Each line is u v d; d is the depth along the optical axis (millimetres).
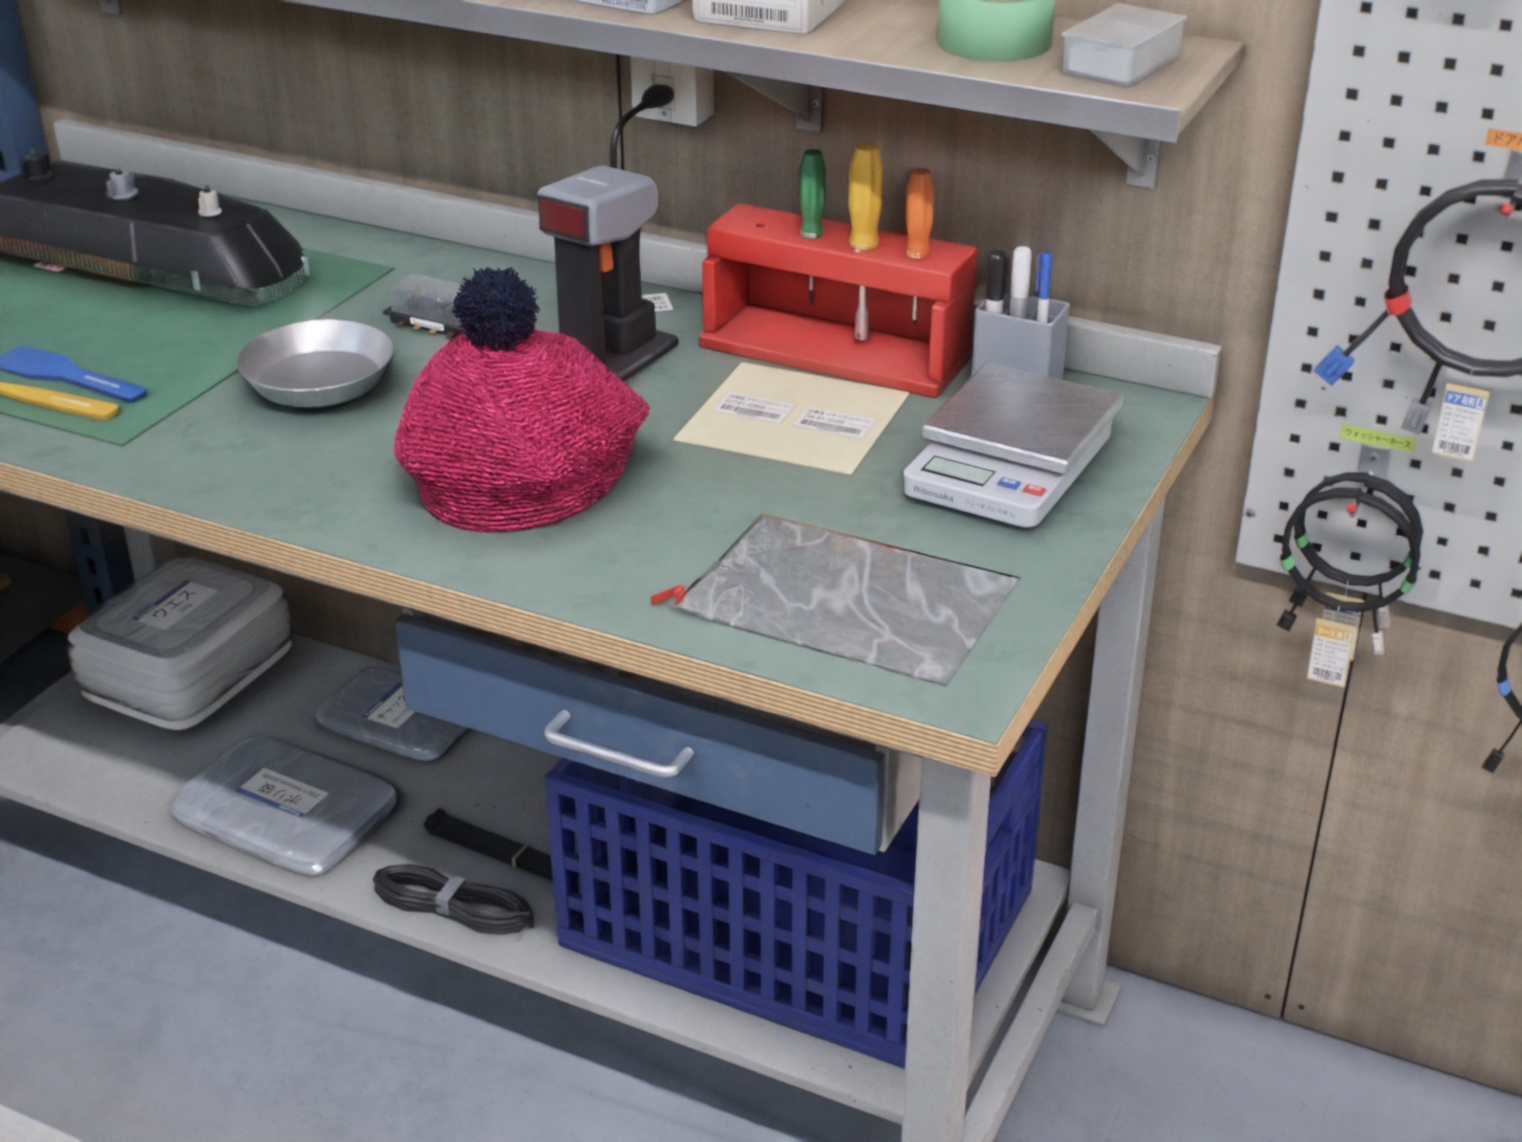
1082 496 1747
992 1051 2260
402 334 2023
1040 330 1852
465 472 1656
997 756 1456
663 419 1868
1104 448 1819
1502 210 1590
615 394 1703
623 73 2046
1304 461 1898
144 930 2431
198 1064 2247
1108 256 1907
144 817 2335
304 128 2273
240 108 2301
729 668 1531
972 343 1971
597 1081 2224
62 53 2382
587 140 2108
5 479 1815
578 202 1823
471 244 2208
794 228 1944
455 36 2116
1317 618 1890
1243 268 1852
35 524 2872
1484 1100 2197
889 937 2141
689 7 1832
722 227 1947
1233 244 1845
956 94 1660
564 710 1688
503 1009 2317
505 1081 2224
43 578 2857
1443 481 1845
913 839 2247
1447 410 1736
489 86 2129
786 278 2013
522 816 2335
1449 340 1775
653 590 1622
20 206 2120
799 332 1993
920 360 1940
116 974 2368
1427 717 2006
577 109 2094
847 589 1621
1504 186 1633
